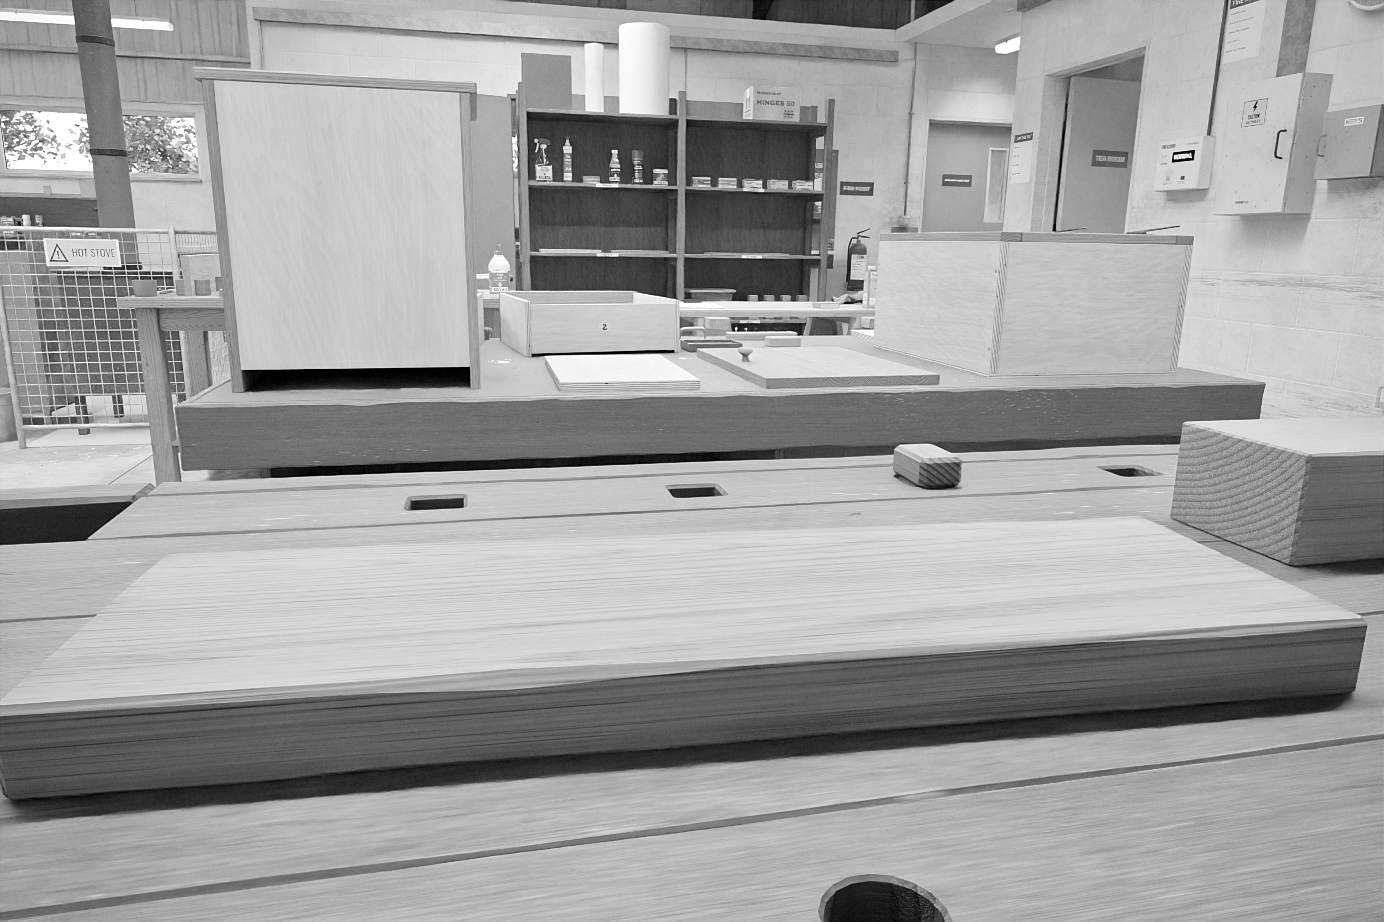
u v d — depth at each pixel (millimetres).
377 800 179
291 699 180
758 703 199
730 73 7236
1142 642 213
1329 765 197
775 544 272
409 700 185
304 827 170
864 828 173
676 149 5854
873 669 202
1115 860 165
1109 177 5895
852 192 7669
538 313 2162
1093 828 174
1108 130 5816
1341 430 355
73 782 177
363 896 153
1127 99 5812
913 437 1799
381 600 225
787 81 7350
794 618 219
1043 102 5690
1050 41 5591
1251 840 171
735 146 5934
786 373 1822
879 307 2466
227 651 196
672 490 416
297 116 1536
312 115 1540
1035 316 1941
